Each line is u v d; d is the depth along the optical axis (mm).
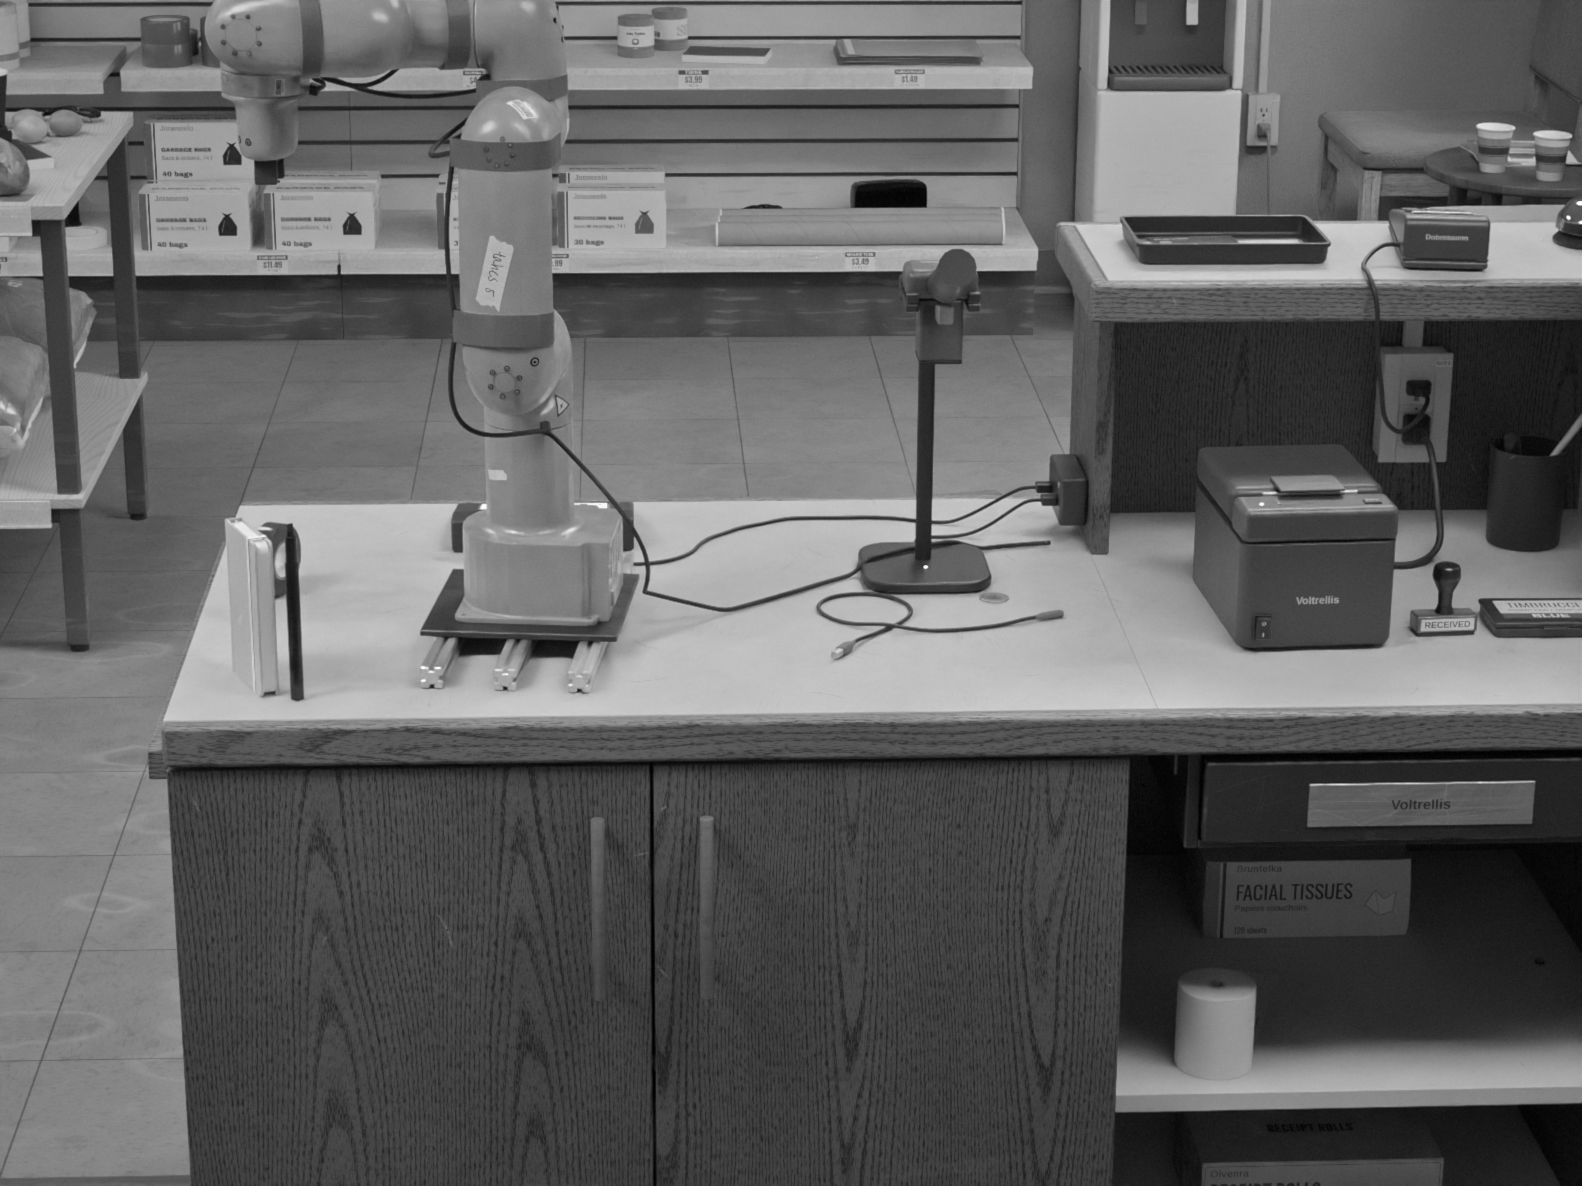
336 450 6334
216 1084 2952
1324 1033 3157
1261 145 7458
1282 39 7424
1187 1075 3073
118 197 5719
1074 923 2945
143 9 7253
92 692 5085
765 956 2940
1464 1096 3054
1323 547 3004
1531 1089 3056
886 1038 2971
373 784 2868
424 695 2914
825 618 3115
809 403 6673
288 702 2895
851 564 3268
